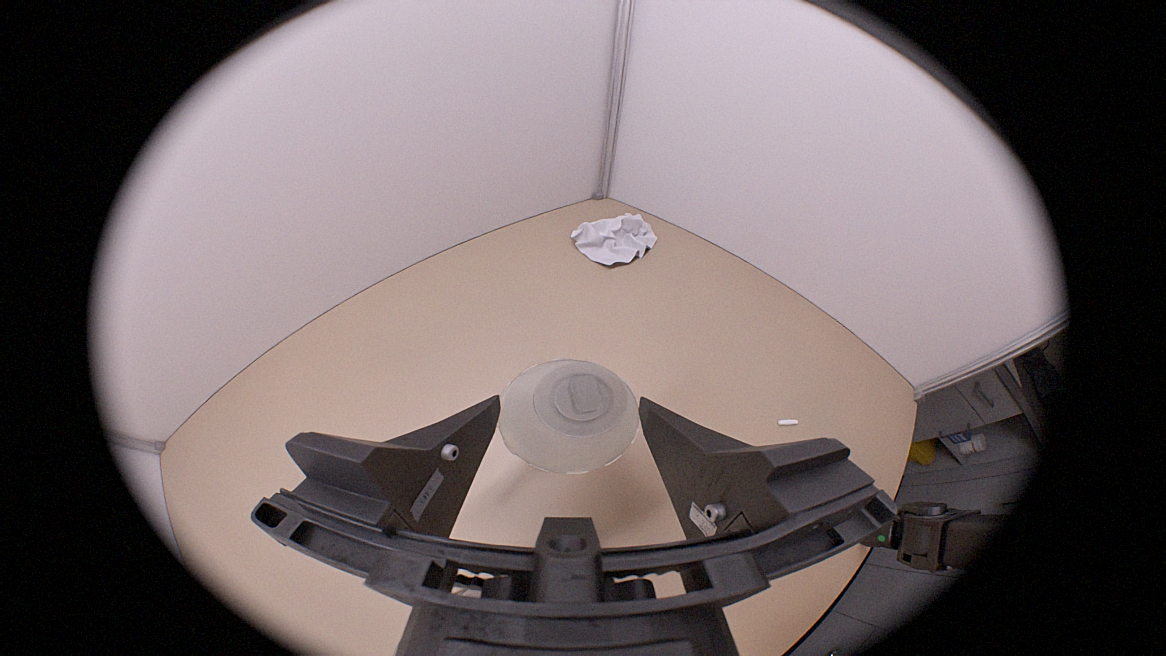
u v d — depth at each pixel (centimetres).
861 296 30.0
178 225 8.6
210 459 14.8
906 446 20.9
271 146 12.1
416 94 18.3
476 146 30.1
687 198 43.4
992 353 12.6
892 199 17.9
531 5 12.2
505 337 31.6
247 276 19.6
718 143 30.9
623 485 21.6
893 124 11.0
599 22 17.8
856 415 25.1
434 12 8.9
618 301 35.9
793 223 32.2
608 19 17.6
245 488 14.5
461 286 36.8
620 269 40.1
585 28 18.4
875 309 28.9
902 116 9.3
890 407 25.3
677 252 43.9
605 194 55.2
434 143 25.9
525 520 19.1
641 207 52.9
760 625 9.4
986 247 9.8
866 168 18.0
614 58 25.5
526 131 32.5
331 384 25.9
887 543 9.9
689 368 29.8
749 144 27.7
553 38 18.7
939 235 15.0
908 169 13.6
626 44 22.6
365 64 11.3
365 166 22.4
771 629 8.6
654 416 9.9
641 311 34.9
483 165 33.7
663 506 20.2
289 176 16.4
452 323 32.6
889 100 8.9
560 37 18.9
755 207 35.2
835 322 35.7
